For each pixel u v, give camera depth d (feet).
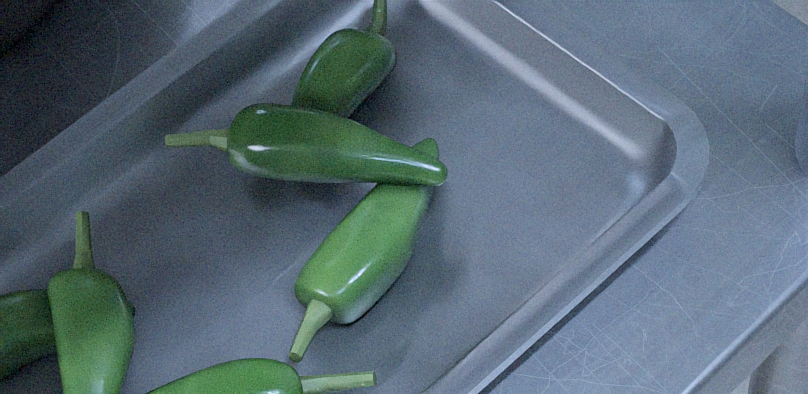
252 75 1.893
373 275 1.702
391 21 1.943
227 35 1.858
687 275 1.760
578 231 1.781
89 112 1.808
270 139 1.765
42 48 1.955
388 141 1.757
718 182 1.820
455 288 1.750
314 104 1.828
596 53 1.825
